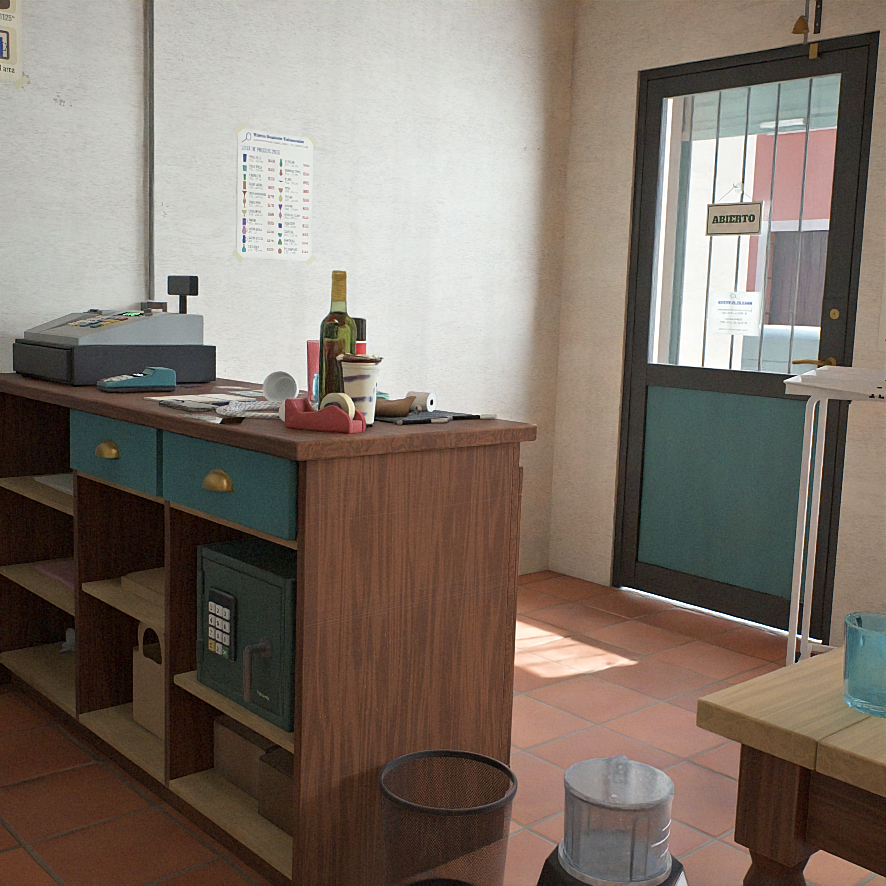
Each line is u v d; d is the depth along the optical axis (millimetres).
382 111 3927
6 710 3018
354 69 3825
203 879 2183
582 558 4671
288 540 1946
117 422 2438
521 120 4390
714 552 4200
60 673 3036
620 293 4427
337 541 1984
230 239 3581
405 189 4039
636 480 4443
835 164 3719
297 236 3749
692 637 3905
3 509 3147
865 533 3700
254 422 2135
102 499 2721
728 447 4123
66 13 3140
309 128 3731
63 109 3168
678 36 4141
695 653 3723
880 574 3668
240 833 2173
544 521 4773
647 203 4316
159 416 2248
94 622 2746
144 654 2721
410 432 2059
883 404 3624
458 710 2246
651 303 4340
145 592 2582
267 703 2126
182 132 3423
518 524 2298
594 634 3900
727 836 2436
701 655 3704
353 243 3912
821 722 1097
